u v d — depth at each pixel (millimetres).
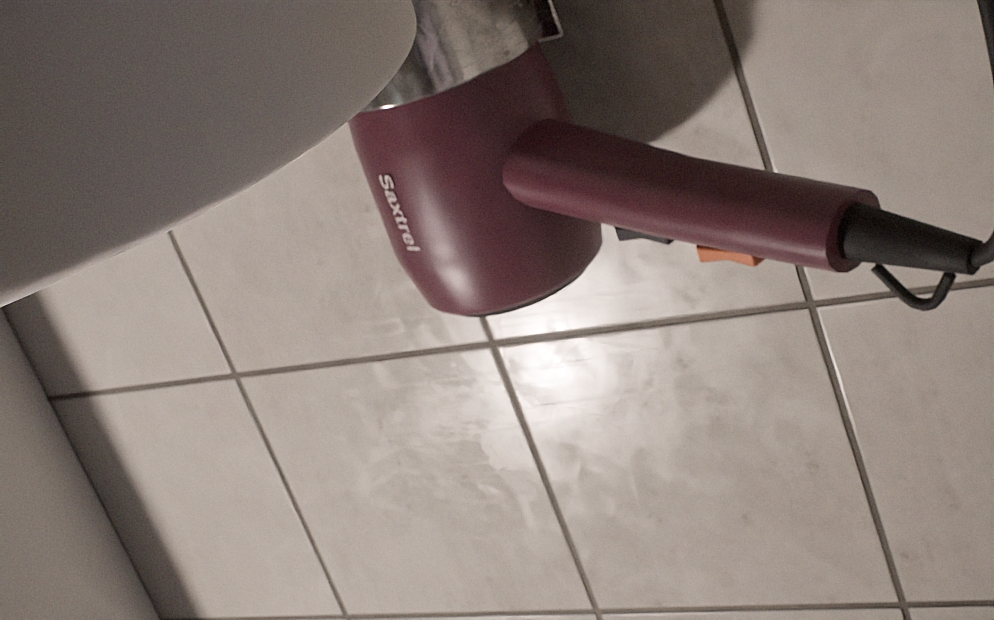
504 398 745
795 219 493
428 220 581
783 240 496
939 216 612
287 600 879
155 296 808
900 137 603
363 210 727
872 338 649
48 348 861
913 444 665
